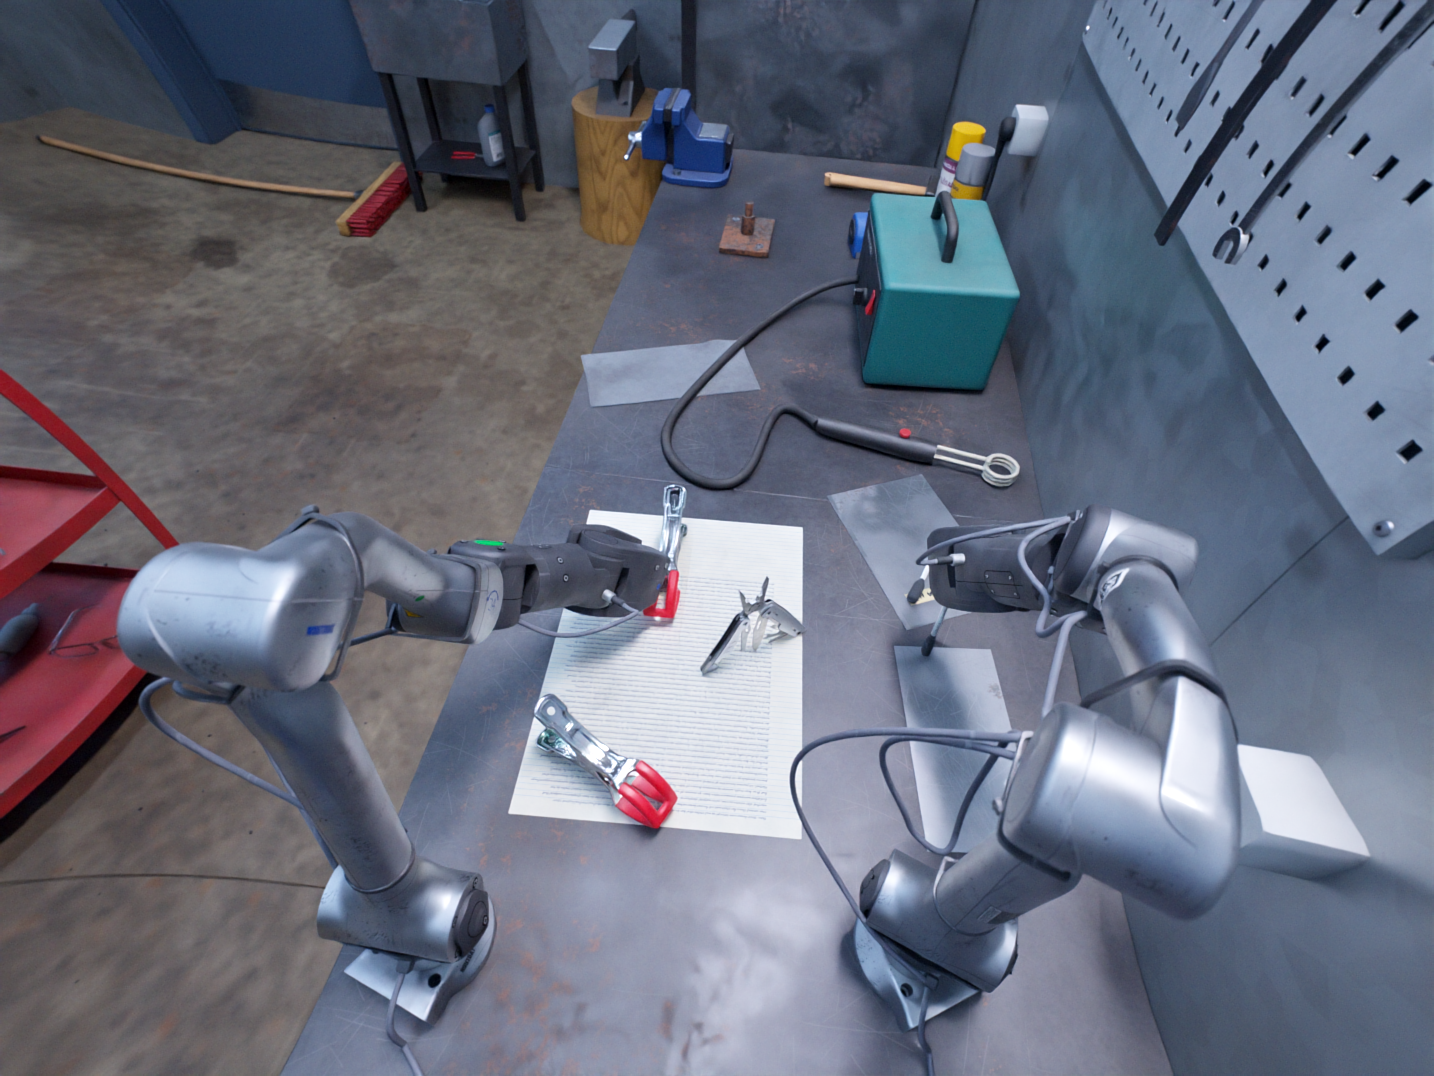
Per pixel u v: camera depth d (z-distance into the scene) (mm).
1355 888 492
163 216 3232
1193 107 657
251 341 2712
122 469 2271
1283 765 513
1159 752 312
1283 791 501
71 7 3436
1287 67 647
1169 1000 651
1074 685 882
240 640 338
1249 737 577
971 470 1116
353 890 571
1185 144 765
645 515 1030
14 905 1536
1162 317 791
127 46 3476
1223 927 591
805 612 934
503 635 895
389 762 1709
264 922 1490
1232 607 615
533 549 700
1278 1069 554
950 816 773
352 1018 642
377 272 3044
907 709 851
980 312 1114
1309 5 558
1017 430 1179
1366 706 486
